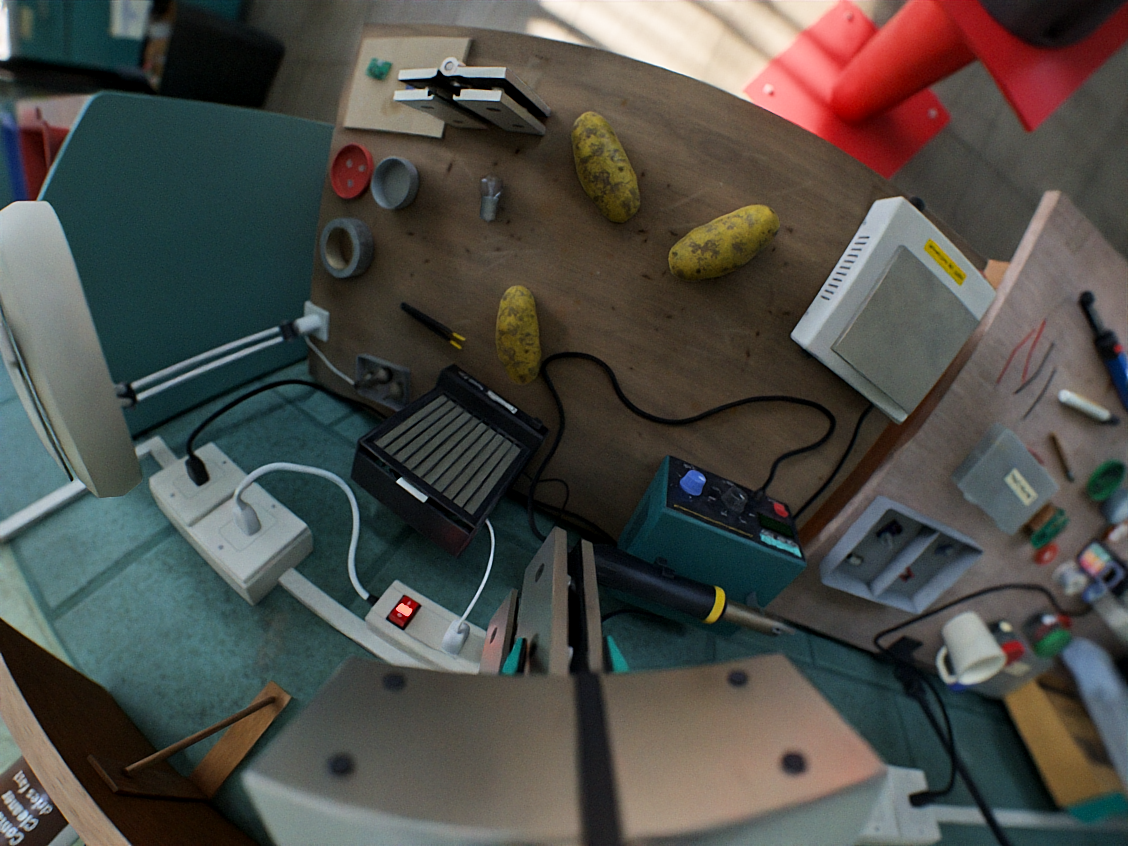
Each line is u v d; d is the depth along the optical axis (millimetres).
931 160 605
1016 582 297
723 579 321
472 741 66
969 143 536
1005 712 355
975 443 270
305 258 477
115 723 109
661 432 387
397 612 284
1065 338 190
